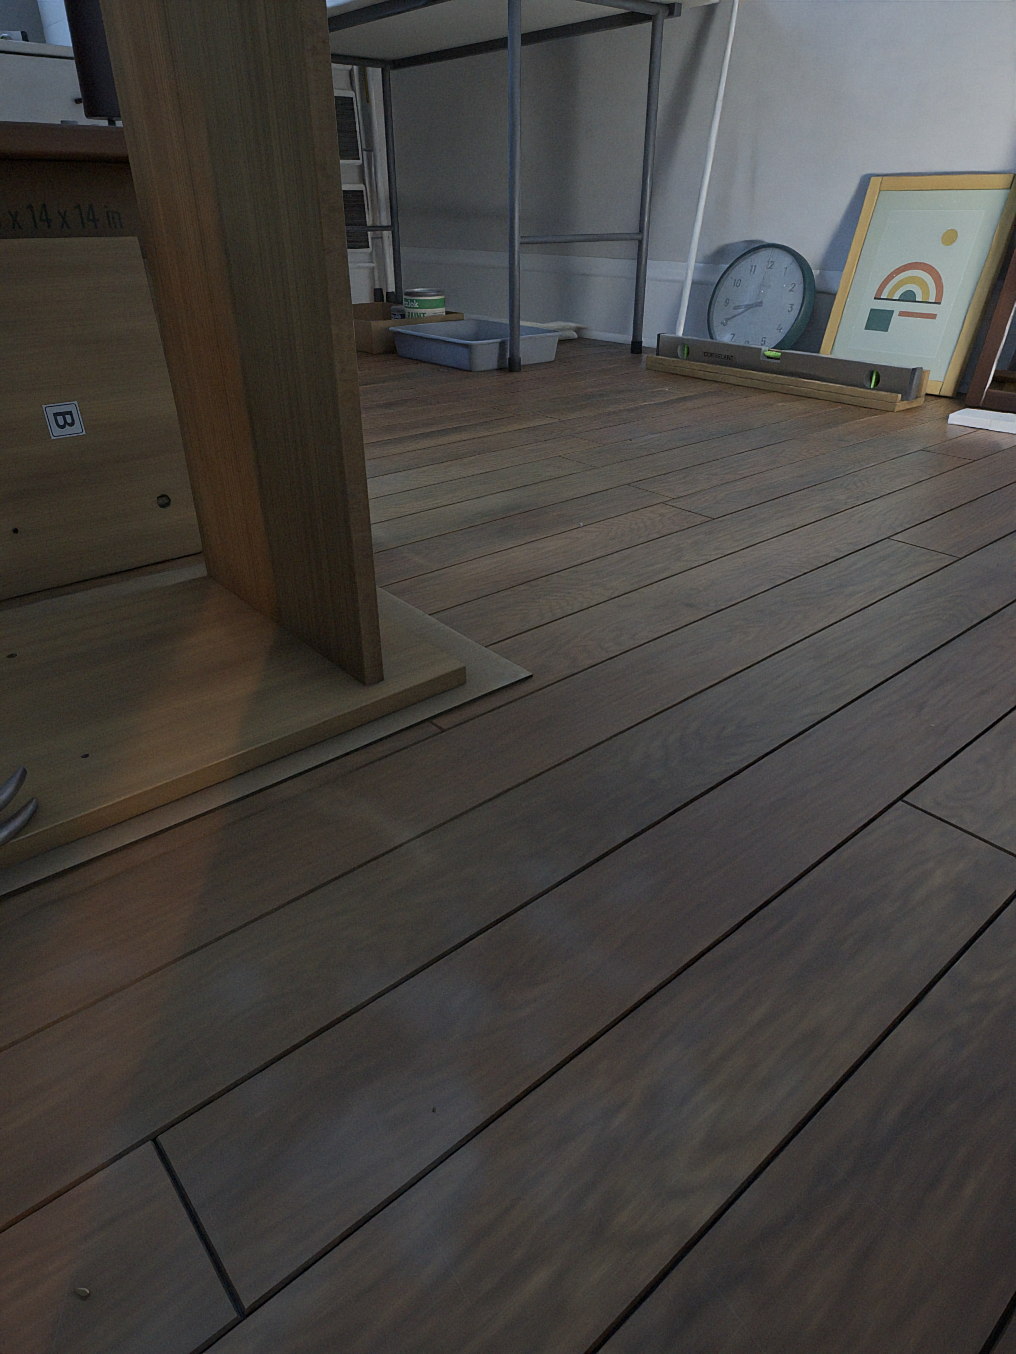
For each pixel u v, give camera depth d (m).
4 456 0.768
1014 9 1.452
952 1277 0.296
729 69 1.859
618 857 0.486
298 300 0.516
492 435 1.373
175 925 0.440
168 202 0.611
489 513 1.027
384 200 2.778
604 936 0.433
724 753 0.577
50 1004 0.397
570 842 0.497
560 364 1.982
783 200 1.859
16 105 1.795
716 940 0.432
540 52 2.226
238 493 0.682
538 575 0.855
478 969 0.415
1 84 1.767
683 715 0.620
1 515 0.779
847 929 0.437
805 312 1.822
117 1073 0.365
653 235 2.139
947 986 0.406
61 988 0.405
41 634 0.691
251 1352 0.277
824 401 1.606
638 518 1.010
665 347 1.906
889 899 0.456
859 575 0.854
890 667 0.684
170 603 0.745
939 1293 0.292
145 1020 0.389
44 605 0.782
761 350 1.724
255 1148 0.336
